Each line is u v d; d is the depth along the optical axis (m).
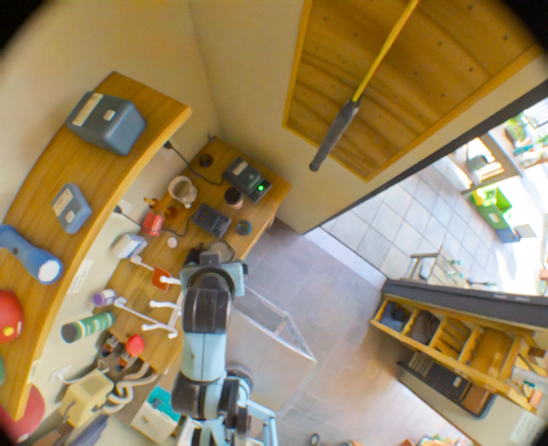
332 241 1.611
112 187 0.236
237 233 0.712
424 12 0.126
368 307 1.575
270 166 0.835
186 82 0.446
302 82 0.335
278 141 0.625
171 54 0.343
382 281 1.608
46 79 0.170
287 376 0.692
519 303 0.517
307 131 0.466
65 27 0.142
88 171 0.235
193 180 0.721
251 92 0.470
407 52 0.181
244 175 0.646
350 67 0.252
